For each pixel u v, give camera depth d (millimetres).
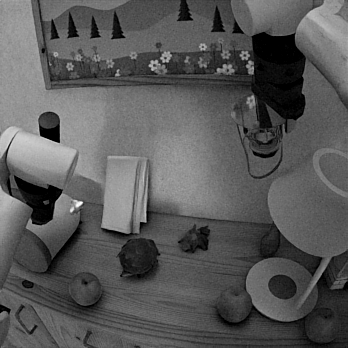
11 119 915
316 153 344
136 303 531
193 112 651
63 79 740
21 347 997
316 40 198
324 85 484
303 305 409
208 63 570
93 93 740
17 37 753
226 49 539
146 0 558
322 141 536
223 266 587
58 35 684
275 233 648
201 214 776
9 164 364
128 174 758
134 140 756
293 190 351
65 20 656
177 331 449
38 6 658
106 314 512
